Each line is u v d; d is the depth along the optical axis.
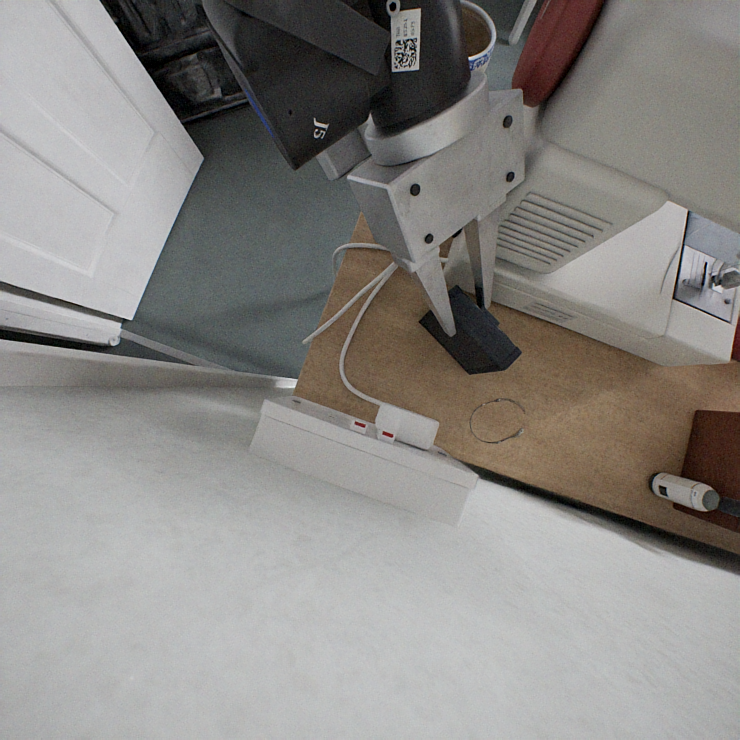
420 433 0.196
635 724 0.064
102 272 0.936
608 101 0.134
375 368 0.377
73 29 0.608
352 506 0.148
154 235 1.090
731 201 0.153
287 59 0.099
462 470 0.170
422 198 0.156
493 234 0.223
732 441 0.316
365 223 0.393
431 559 0.120
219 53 0.974
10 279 0.686
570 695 0.068
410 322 0.382
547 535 0.213
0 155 0.584
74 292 0.866
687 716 0.070
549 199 0.200
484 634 0.084
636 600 0.141
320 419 0.174
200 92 1.068
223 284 1.148
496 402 0.373
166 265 1.156
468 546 0.146
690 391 0.373
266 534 0.099
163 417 0.177
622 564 0.198
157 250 1.131
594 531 0.280
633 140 0.147
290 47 0.096
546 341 0.379
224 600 0.066
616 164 0.164
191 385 0.302
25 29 0.532
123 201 0.916
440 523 0.166
